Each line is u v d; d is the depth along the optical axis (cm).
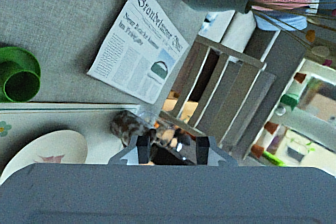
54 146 47.4
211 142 18.3
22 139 41.3
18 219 11.3
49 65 38.8
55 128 46.0
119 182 13.5
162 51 60.8
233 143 267.9
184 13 61.1
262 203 12.1
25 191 12.9
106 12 42.3
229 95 102.2
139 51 53.8
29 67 36.0
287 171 14.0
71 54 41.0
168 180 13.6
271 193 12.6
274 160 253.0
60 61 40.0
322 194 12.5
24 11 31.8
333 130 238.6
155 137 61.4
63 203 12.2
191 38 70.3
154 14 51.4
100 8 40.9
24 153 41.9
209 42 99.8
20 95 33.9
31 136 42.5
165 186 13.2
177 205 12.1
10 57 33.1
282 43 255.3
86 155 54.9
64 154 50.9
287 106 259.9
